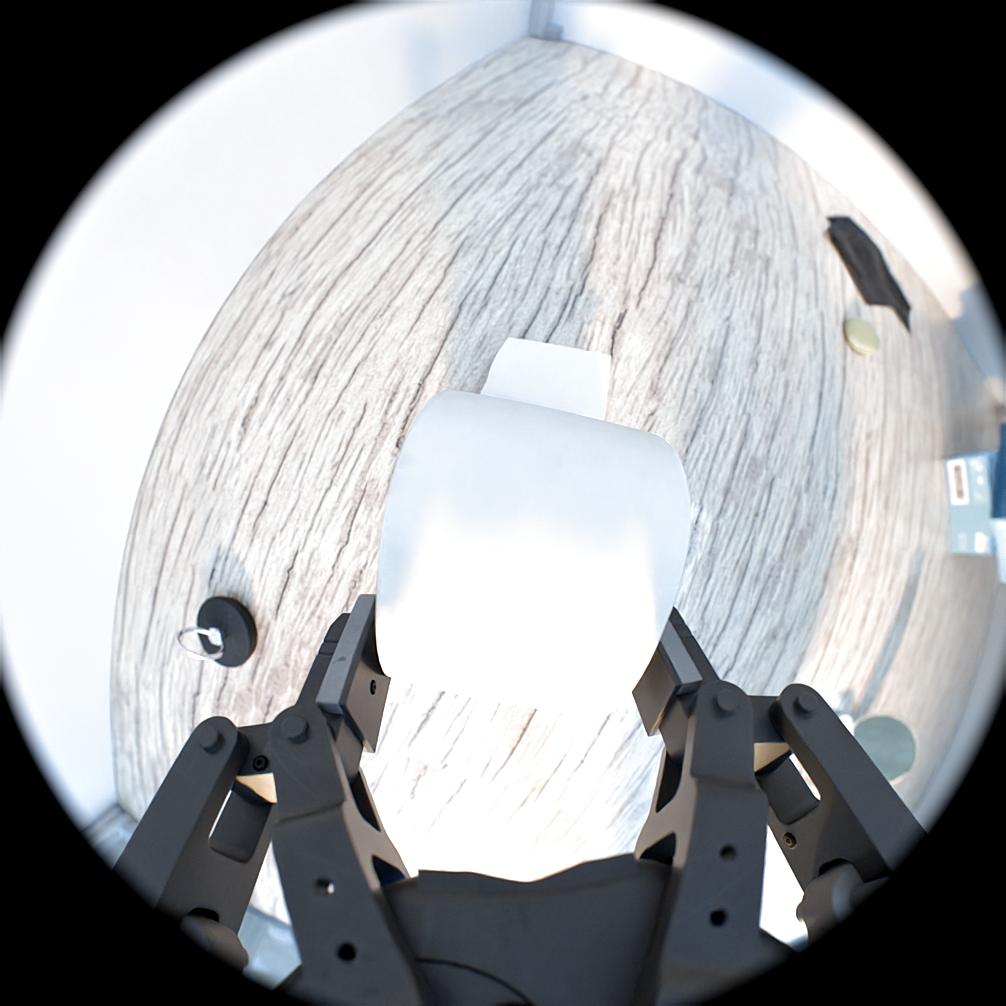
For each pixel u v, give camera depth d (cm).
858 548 19.4
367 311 17.1
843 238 20.2
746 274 19.3
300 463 16.7
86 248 6.1
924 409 21.3
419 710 16.7
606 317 18.1
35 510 8.0
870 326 19.2
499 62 18.8
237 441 16.4
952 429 22.1
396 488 6.2
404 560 6.2
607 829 17.3
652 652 6.4
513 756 17.0
